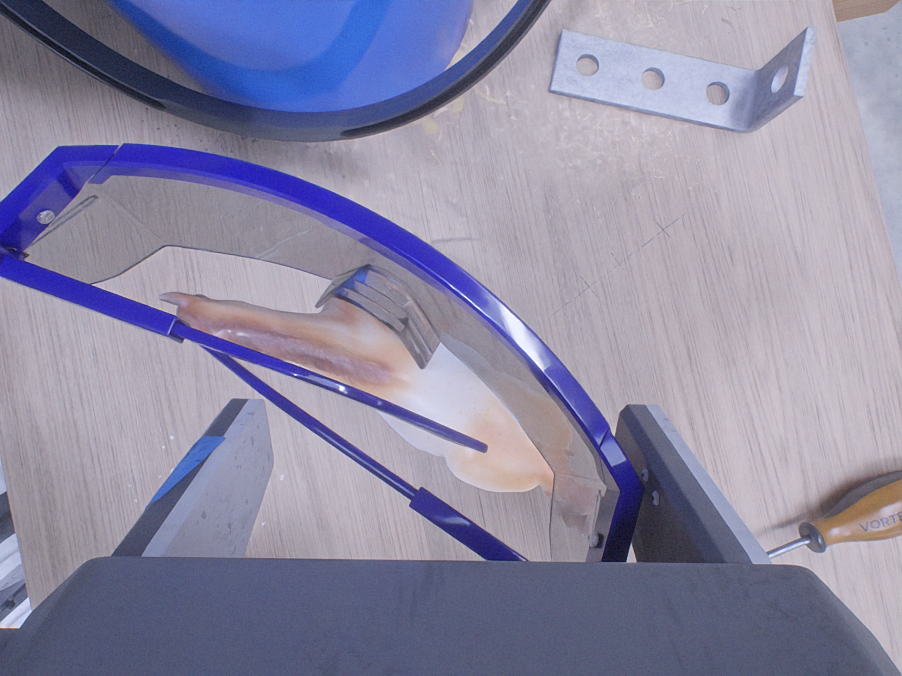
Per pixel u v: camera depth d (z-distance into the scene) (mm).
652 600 68
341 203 112
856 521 347
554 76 374
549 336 376
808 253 380
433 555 372
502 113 380
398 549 371
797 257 379
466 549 372
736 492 375
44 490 370
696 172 380
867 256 380
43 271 123
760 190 380
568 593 68
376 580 69
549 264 378
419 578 70
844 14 443
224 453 112
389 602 67
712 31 383
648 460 115
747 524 374
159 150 117
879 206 381
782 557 374
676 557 100
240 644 62
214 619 64
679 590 69
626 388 376
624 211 379
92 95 377
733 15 383
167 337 123
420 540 372
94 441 371
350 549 371
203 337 124
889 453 377
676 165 380
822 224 380
